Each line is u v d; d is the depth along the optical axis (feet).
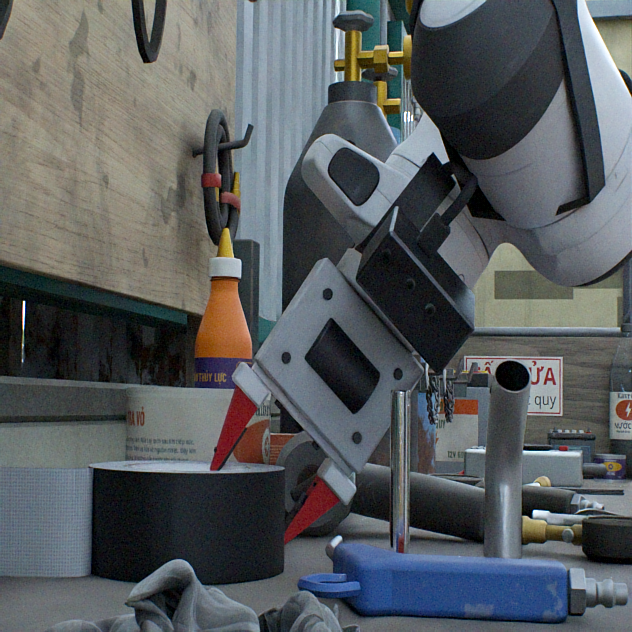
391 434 2.075
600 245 2.036
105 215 3.593
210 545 2.012
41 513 2.053
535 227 2.037
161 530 2.004
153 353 5.951
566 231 2.020
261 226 8.151
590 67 1.910
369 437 2.280
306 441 2.764
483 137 1.913
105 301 4.707
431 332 1.987
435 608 1.739
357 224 2.277
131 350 5.629
